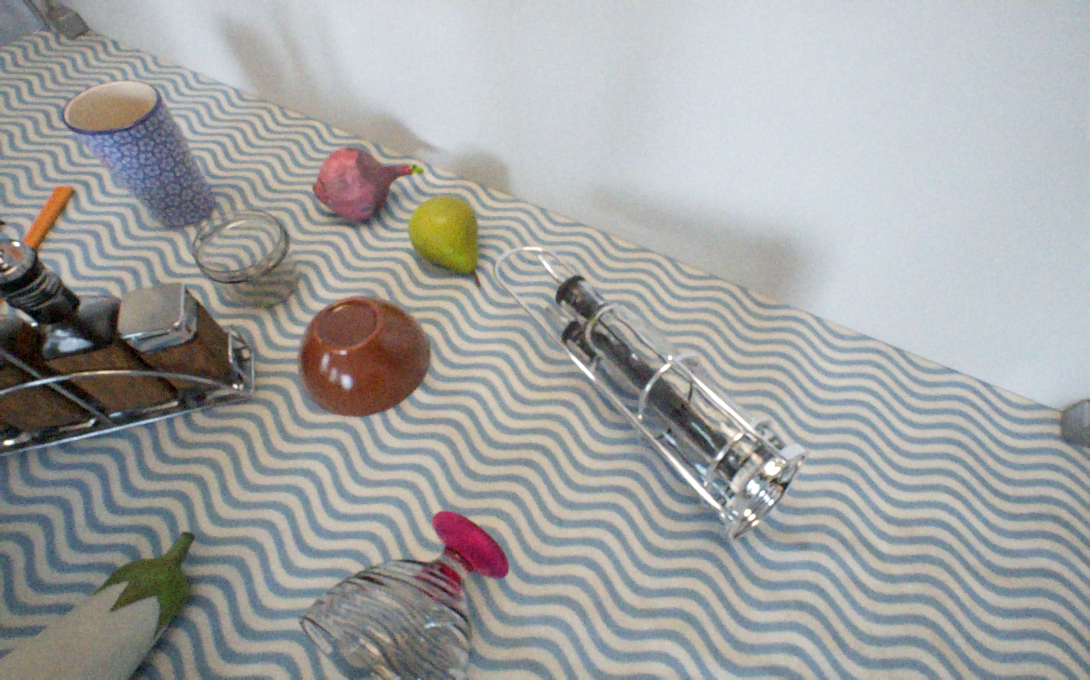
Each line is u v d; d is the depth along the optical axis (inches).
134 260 22.93
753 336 21.25
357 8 21.33
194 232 23.82
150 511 17.38
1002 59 13.12
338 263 22.97
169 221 23.50
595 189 22.43
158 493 17.69
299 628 15.66
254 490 17.78
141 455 18.37
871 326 20.85
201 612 15.85
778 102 16.31
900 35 13.70
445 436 18.89
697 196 20.26
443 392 19.79
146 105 21.91
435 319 21.50
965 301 18.21
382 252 23.33
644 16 16.32
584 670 15.19
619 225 23.30
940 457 18.68
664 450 15.79
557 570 16.60
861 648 15.57
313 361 18.39
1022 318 17.71
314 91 26.39
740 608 16.09
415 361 19.46
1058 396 19.25
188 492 17.72
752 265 21.43
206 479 17.96
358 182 22.13
